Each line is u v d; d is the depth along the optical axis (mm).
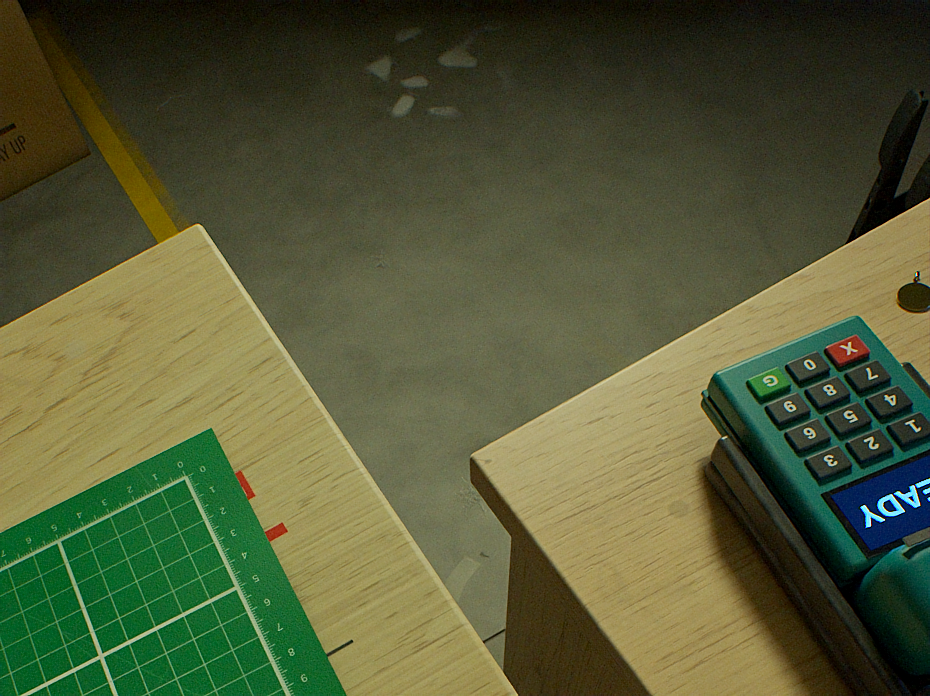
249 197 1594
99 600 254
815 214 1369
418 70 1654
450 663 232
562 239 1434
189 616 247
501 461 406
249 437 272
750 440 352
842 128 1429
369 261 1484
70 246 1621
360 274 1476
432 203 1513
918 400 341
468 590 1214
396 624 239
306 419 271
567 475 397
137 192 1648
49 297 1577
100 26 1877
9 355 303
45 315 307
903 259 413
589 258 1409
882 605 310
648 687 353
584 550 382
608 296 1373
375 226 1514
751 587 363
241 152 1645
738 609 360
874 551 320
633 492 389
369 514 254
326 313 1455
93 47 1852
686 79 1530
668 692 351
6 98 1556
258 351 285
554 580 388
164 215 1611
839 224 1354
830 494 331
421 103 1617
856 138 1416
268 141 1645
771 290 419
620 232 1419
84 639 250
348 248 1504
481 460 408
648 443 397
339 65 1697
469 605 1205
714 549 372
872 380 346
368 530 252
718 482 372
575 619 389
